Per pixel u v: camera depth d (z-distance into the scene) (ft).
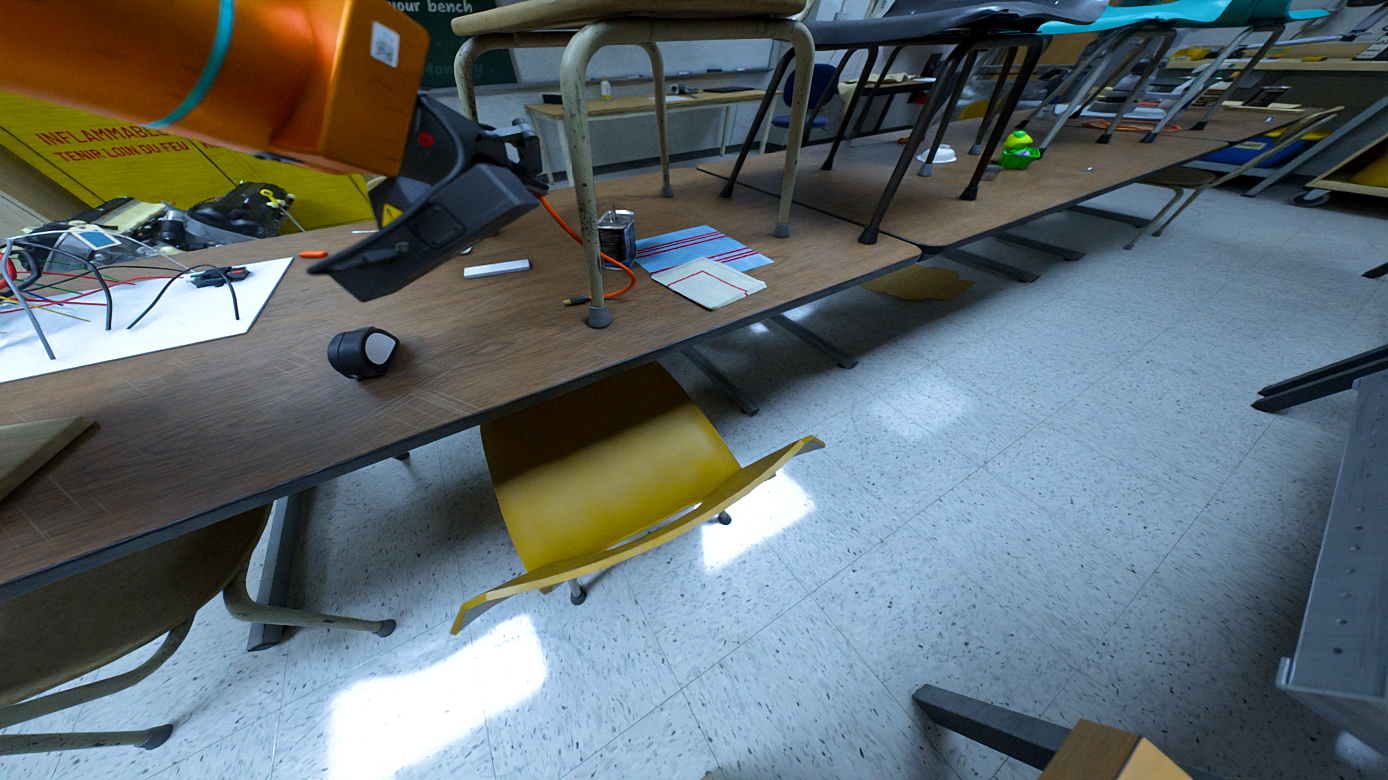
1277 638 2.186
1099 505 2.827
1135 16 2.797
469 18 1.234
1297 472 2.991
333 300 1.861
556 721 1.999
